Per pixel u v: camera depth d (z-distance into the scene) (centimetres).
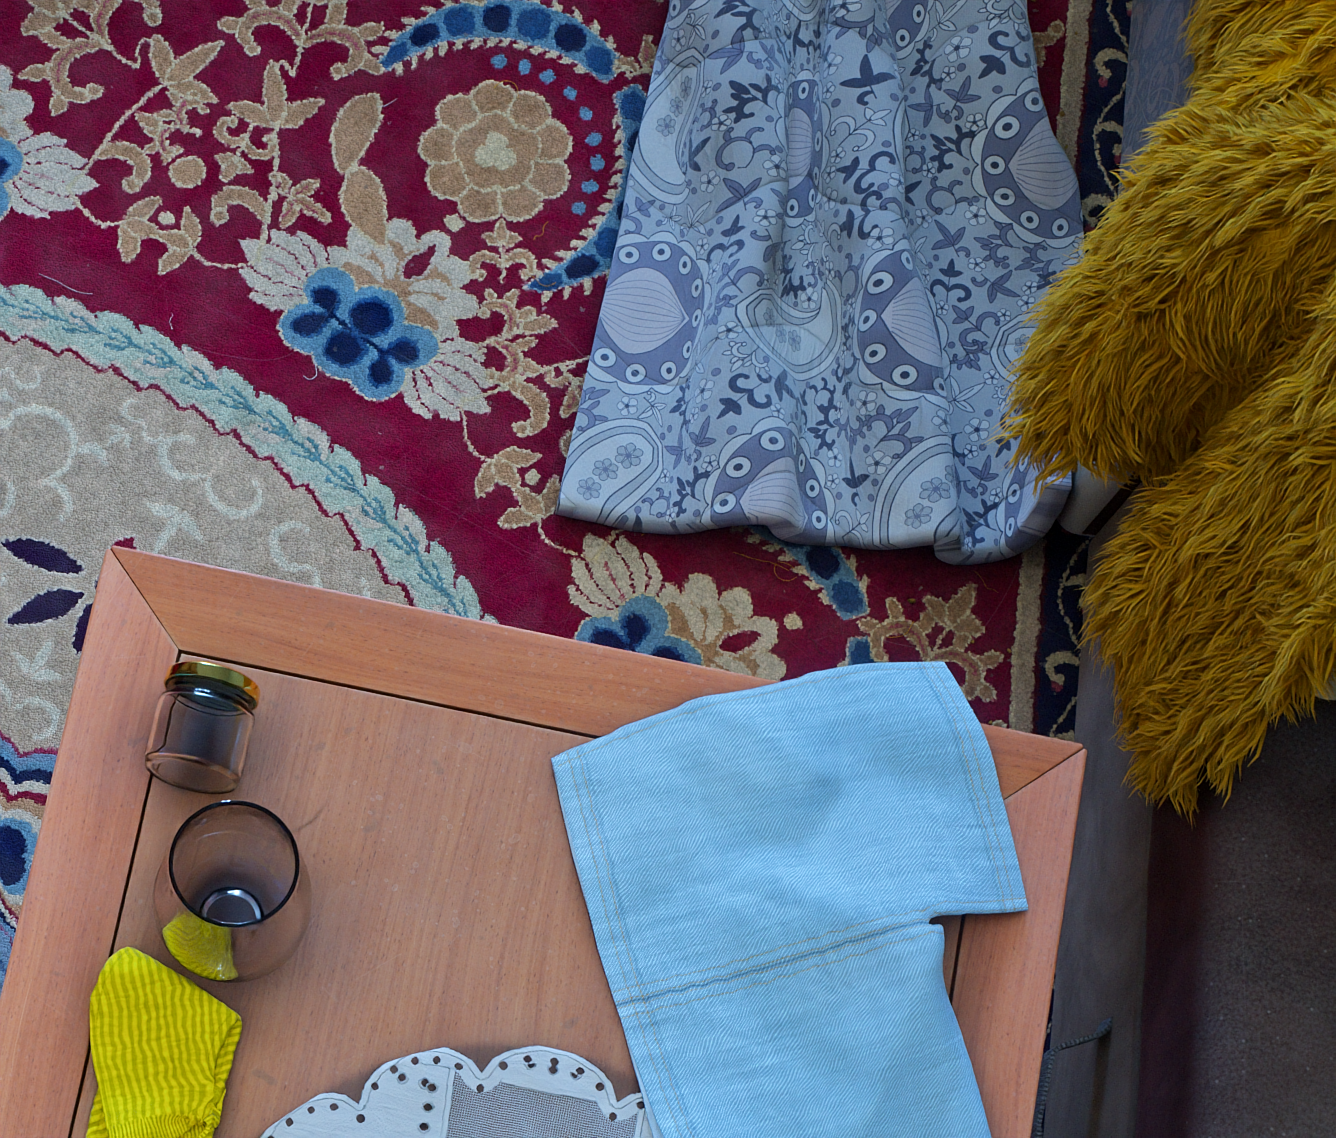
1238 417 155.0
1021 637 201.4
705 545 202.8
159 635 147.6
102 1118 141.2
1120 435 166.0
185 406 204.9
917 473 197.0
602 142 210.0
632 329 203.9
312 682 147.2
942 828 144.7
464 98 210.8
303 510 203.2
